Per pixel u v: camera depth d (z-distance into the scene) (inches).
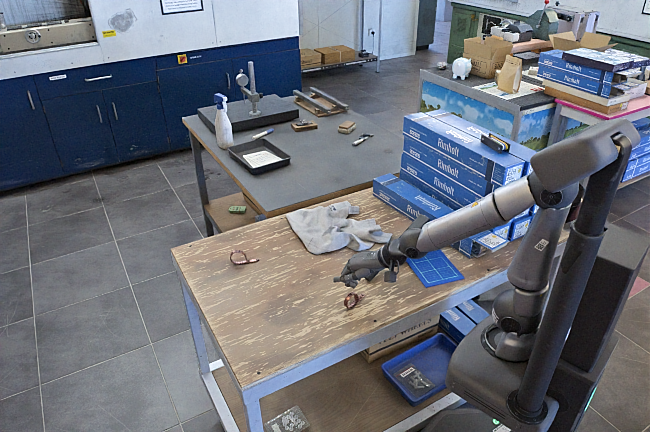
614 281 34.72
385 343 75.63
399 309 53.07
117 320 95.14
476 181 61.27
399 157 85.07
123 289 103.14
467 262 60.06
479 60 128.38
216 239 64.81
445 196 67.51
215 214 109.66
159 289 103.11
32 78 128.01
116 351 88.25
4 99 126.77
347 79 232.60
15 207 132.97
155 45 139.35
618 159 27.50
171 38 140.73
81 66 131.80
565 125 122.67
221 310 53.15
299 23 159.00
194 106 155.30
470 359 45.87
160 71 144.77
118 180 146.05
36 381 82.21
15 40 125.48
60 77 131.47
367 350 74.99
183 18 139.85
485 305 98.02
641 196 135.12
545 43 139.68
